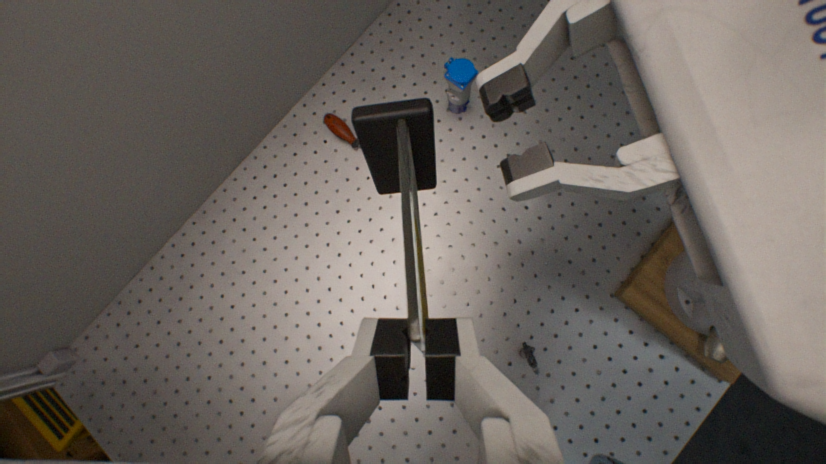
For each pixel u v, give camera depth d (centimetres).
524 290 45.5
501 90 11.0
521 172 10.5
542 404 42.5
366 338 8.3
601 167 9.2
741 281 7.0
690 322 39.6
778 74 6.7
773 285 6.7
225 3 33.7
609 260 44.7
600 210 45.9
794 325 6.5
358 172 49.6
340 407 6.9
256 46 39.8
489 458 5.3
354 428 7.6
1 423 81.0
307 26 43.7
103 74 29.6
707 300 9.3
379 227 48.0
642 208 45.5
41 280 38.3
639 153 8.6
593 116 48.1
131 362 47.6
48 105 28.1
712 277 9.1
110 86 30.7
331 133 50.9
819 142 6.4
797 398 6.5
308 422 6.0
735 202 7.0
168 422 45.9
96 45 27.9
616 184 8.9
